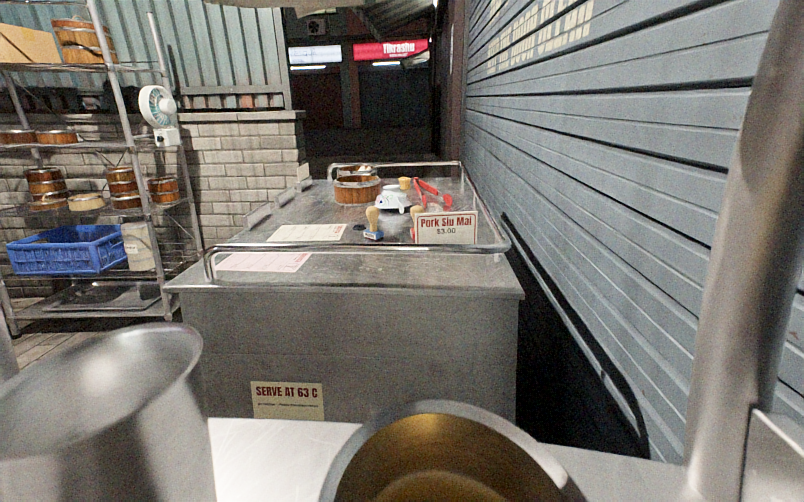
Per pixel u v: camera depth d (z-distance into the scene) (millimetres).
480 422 182
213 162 2165
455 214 670
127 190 2070
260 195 2183
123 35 2148
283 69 2026
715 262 195
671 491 223
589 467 232
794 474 183
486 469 186
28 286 2546
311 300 593
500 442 178
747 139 178
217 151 2148
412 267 626
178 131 2067
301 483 227
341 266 642
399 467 190
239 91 2130
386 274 605
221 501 222
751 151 177
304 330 609
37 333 2164
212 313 622
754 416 197
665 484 226
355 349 606
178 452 165
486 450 184
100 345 193
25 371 175
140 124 2097
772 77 169
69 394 188
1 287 2059
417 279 584
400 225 836
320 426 261
